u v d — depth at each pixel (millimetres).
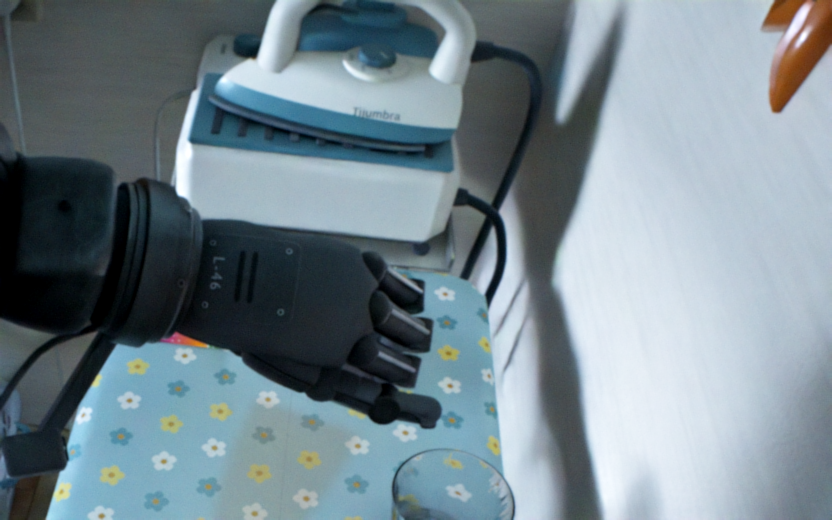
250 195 860
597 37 832
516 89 1036
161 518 682
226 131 830
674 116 645
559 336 885
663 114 666
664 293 649
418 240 885
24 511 1736
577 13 900
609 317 757
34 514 1734
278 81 804
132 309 304
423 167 814
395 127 796
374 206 852
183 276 305
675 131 642
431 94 779
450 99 779
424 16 974
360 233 884
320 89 794
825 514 424
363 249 910
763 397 496
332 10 751
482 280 1239
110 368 778
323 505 696
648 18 709
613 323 747
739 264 535
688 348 602
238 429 740
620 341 728
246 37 931
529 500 916
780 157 495
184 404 755
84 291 297
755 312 512
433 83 781
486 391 780
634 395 688
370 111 786
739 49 558
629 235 727
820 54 475
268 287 319
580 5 892
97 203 295
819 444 435
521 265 1051
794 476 456
